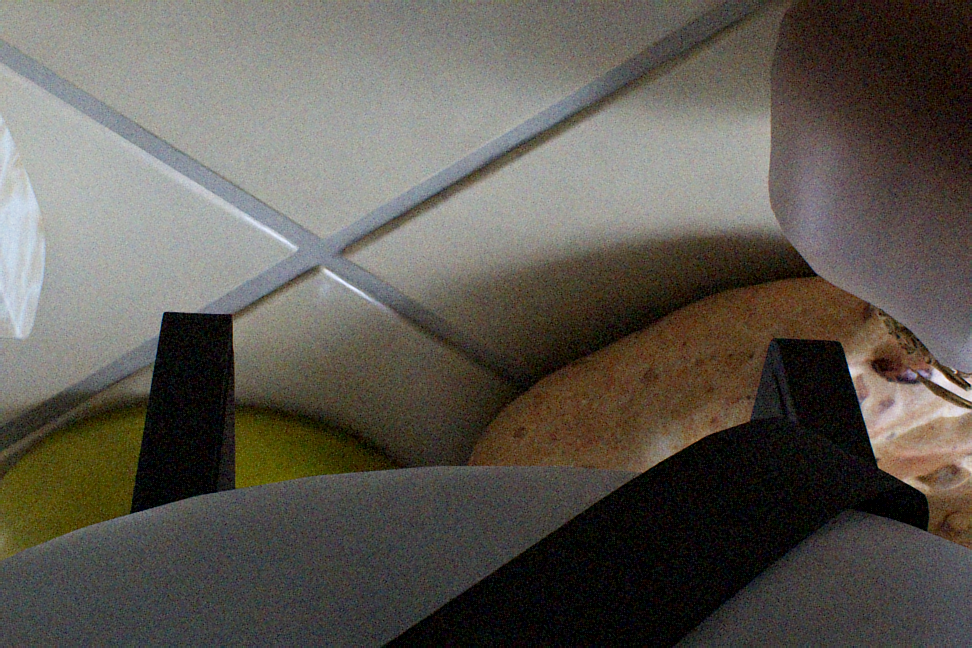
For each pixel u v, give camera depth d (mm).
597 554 70
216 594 70
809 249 161
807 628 69
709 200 222
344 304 238
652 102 206
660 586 69
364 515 73
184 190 218
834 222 157
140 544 74
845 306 222
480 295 237
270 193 219
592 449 229
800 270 235
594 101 208
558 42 198
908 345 177
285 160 214
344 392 256
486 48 199
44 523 253
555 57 200
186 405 98
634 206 222
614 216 224
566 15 195
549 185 219
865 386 221
